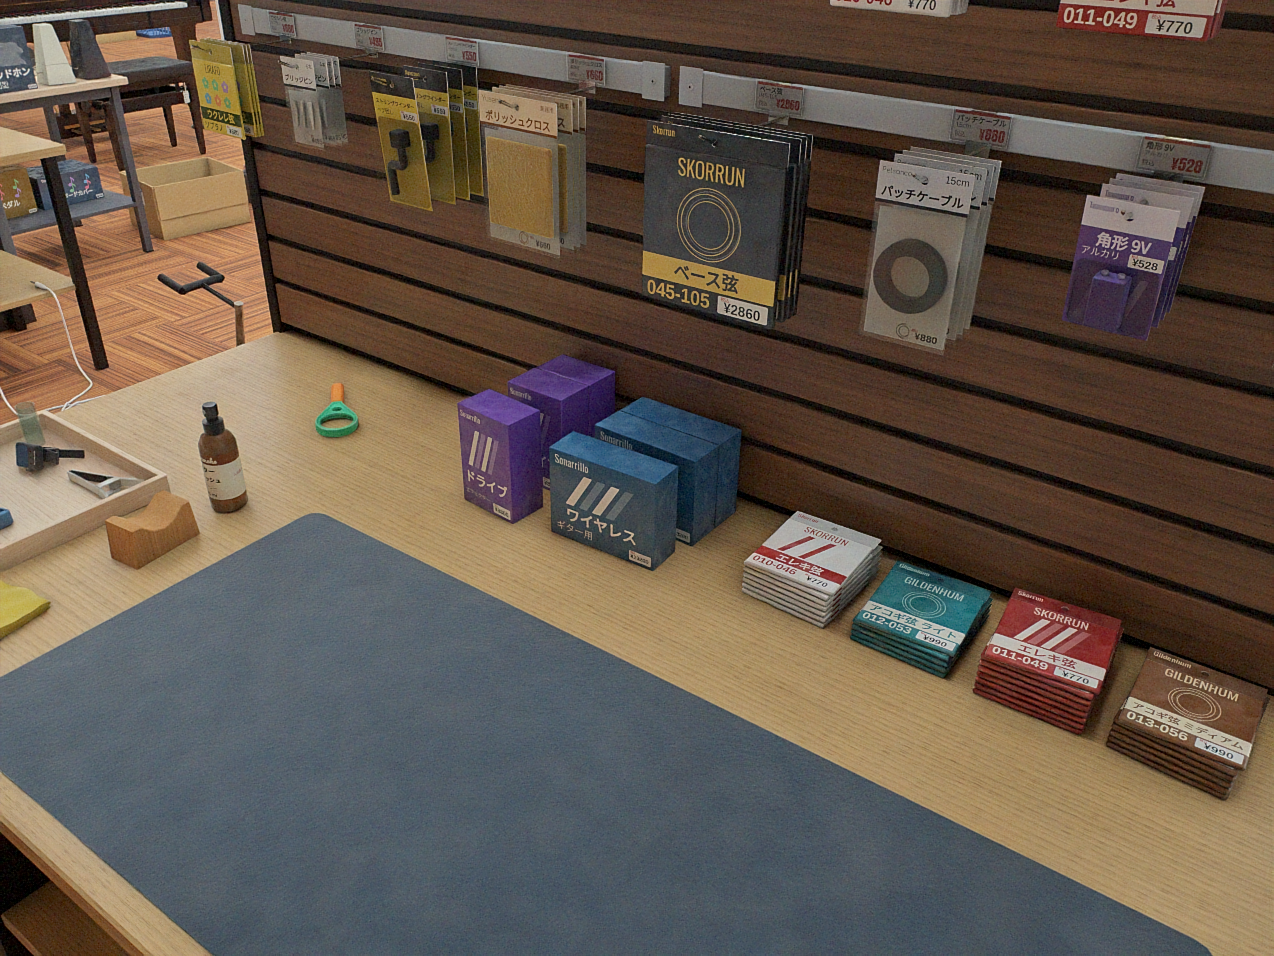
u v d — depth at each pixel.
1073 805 0.948
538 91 1.189
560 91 1.283
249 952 0.805
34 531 1.244
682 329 1.318
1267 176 0.875
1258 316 0.931
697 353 1.319
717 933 0.826
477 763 0.975
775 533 1.231
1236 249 0.921
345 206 1.609
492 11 1.296
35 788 0.941
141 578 1.218
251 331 3.873
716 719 1.030
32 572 1.225
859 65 1.065
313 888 0.855
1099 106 0.951
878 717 1.041
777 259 1.037
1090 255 0.868
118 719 1.017
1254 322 0.935
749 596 1.208
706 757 0.987
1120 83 0.923
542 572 1.241
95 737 0.996
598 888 0.860
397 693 1.055
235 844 0.892
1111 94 0.930
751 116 1.145
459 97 1.309
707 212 1.059
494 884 0.861
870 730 1.025
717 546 1.294
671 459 1.254
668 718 1.030
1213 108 0.889
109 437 1.507
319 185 1.626
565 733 1.010
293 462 1.454
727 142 1.020
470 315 1.540
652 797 0.944
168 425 1.541
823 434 1.255
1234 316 0.943
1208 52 0.875
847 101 1.062
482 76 1.347
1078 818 0.935
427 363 1.642
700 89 1.153
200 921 0.827
